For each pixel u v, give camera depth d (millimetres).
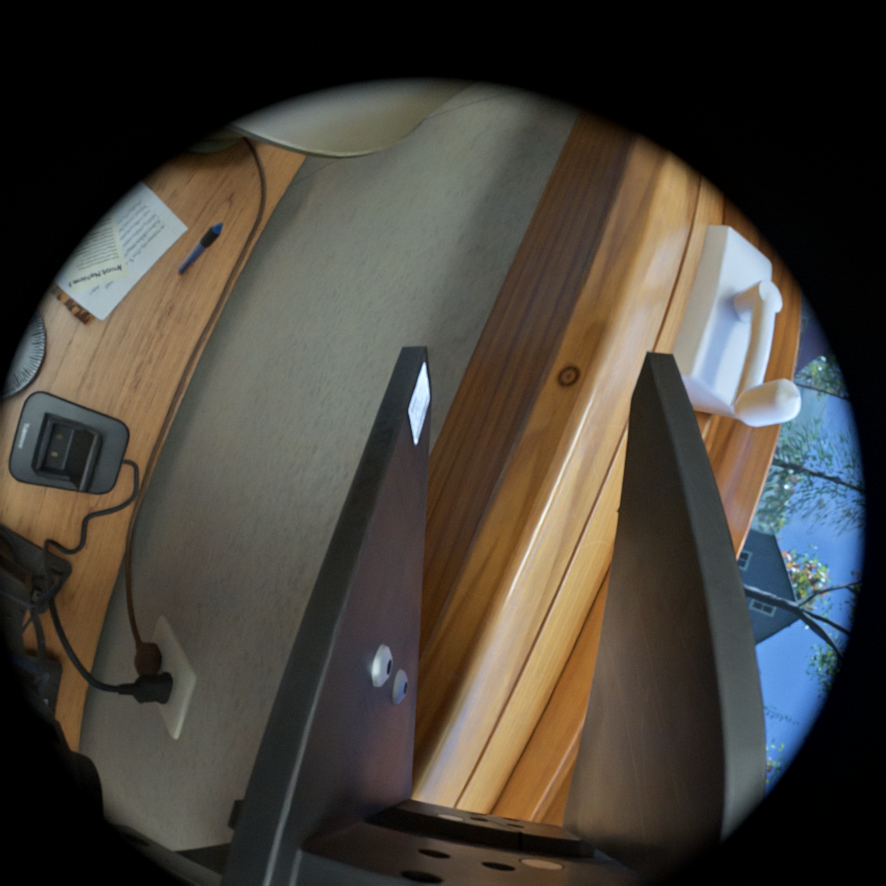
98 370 377
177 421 500
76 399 370
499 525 128
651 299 132
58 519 390
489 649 123
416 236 275
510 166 234
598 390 122
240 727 260
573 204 179
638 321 128
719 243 167
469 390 190
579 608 187
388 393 61
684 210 137
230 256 434
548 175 212
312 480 275
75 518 404
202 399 459
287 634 251
